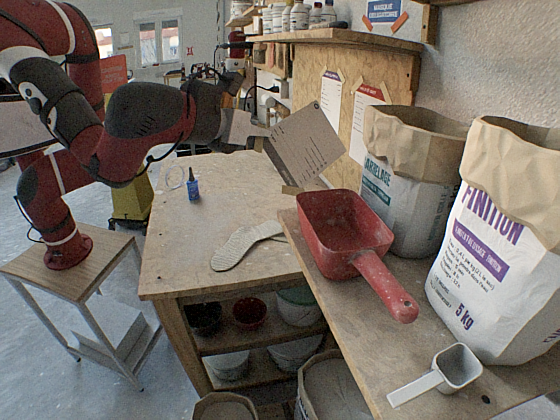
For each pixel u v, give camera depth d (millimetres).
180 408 1003
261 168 1141
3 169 3141
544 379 239
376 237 412
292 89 1258
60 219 774
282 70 1242
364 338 306
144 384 1077
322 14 688
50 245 783
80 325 1041
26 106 617
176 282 614
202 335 860
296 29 695
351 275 384
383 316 332
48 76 397
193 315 928
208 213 858
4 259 1682
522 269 200
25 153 652
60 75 414
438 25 407
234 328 921
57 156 671
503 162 204
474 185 248
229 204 904
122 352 1017
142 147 396
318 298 371
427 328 310
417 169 344
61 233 785
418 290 367
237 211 871
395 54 531
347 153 826
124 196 1966
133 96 340
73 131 408
